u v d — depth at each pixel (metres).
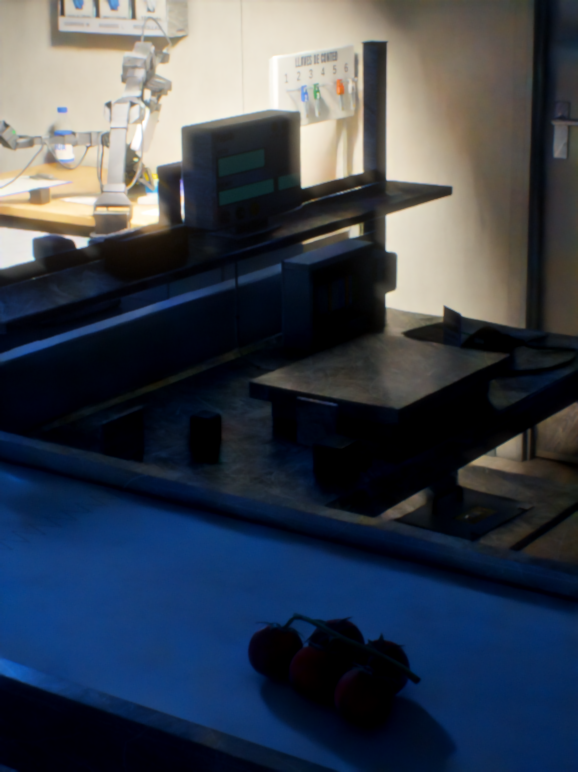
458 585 1.958
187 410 2.953
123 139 4.427
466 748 1.591
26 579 1.991
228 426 2.863
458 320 3.169
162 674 1.748
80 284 2.666
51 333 3.091
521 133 4.806
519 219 4.877
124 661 1.778
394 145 5.061
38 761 1.684
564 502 3.337
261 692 1.706
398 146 5.053
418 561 2.029
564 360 3.228
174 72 5.471
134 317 3.065
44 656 1.792
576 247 4.853
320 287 3.321
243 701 1.688
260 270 3.422
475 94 4.862
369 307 3.463
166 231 2.810
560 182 4.832
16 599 1.936
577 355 3.261
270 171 3.026
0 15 5.847
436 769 1.554
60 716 1.648
